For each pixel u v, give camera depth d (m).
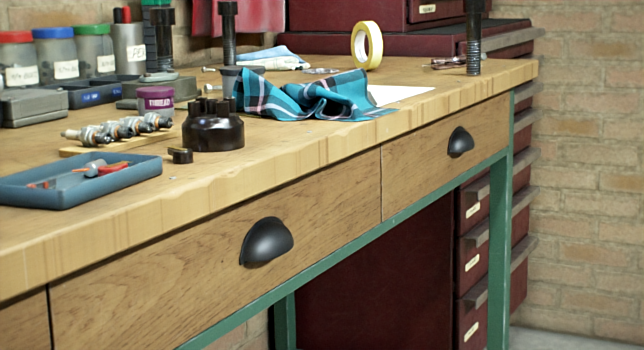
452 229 2.075
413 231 2.115
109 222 0.725
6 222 0.703
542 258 2.753
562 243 2.714
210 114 0.986
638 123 2.544
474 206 2.161
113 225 0.730
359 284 2.210
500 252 1.946
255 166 0.918
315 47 2.138
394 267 2.157
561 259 2.726
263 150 0.972
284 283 1.076
